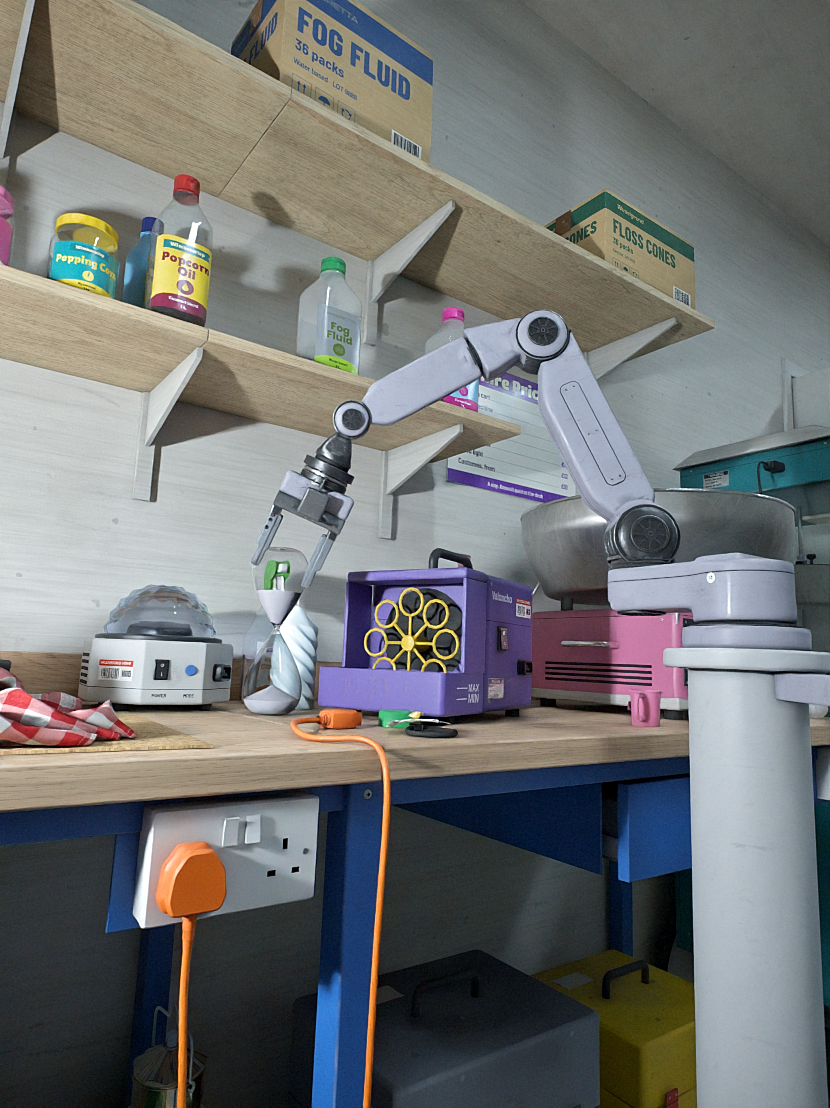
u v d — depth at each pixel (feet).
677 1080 3.593
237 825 1.882
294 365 3.435
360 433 3.008
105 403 3.751
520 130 5.985
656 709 3.253
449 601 3.323
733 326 7.771
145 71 3.341
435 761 2.263
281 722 2.776
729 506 3.835
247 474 4.189
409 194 4.150
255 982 3.905
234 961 3.849
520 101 6.024
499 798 3.527
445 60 5.538
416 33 5.382
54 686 3.406
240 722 2.712
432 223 4.319
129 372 3.589
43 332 3.168
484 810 3.602
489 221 4.375
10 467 3.456
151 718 2.731
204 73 3.339
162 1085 2.992
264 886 1.919
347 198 4.209
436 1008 3.303
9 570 3.407
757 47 6.531
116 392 3.791
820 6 6.106
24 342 3.281
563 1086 3.135
